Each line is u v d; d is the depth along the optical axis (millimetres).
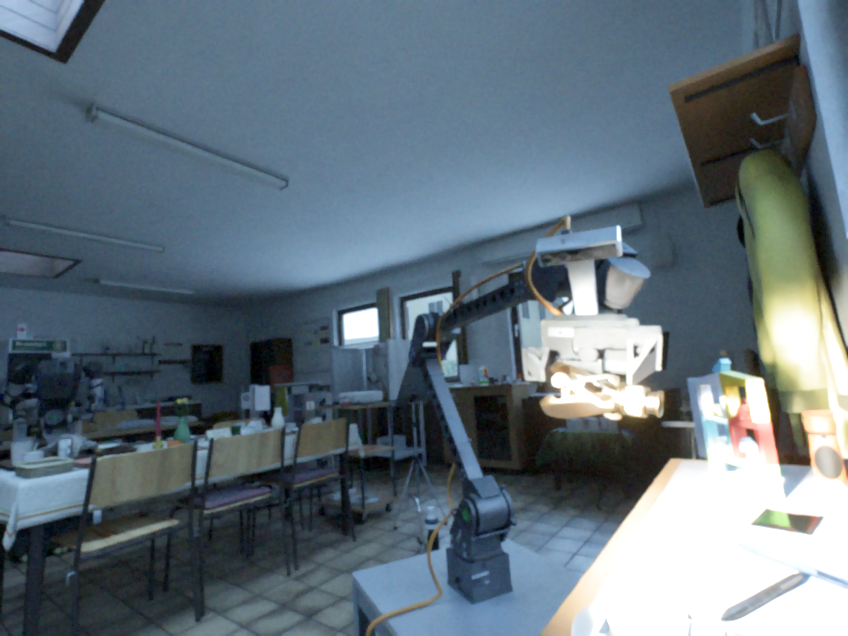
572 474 3940
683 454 3547
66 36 1889
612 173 3623
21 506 1648
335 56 2126
